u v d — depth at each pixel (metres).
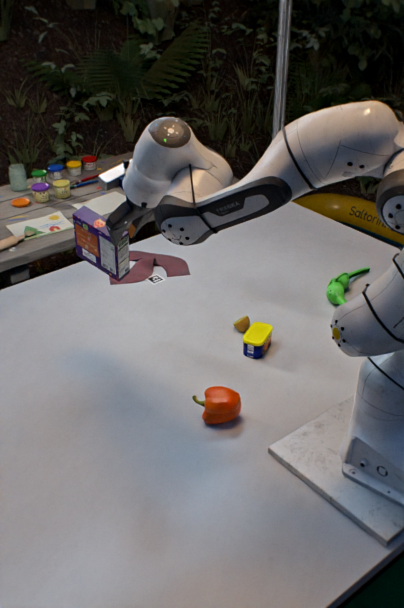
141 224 1.446
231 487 1.380
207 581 1.198
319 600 1.167
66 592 1.179
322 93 5.393
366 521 1.286
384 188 0.958
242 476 1.405
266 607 1.156
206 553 1.247
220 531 1.288
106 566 1.223
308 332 1.840
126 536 1.278
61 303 1.961
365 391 1.309
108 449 1.469
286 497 1.358
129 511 1.328
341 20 4.920
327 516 1.318
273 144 1.069
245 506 1.339
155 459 1.445
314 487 1.369
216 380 1.668
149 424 1.535
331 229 2.365
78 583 1.194
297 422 1.542
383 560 1.241
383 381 1.278
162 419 1.549
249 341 1.720
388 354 1.305
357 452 1.367
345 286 1.990
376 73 5.780
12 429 1.521
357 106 0.991
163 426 1.530
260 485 1.384
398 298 1.143
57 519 1.311
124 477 1.402
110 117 4.535
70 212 2.636
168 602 1.164
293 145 1.037
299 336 1.825
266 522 1.306
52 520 1.309
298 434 1.483
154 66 4.477
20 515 1.319
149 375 1.684
